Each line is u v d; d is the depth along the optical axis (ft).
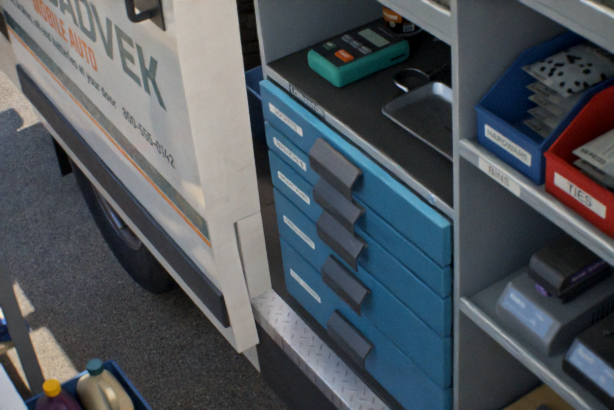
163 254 8.731
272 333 8.060
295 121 6.821
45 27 9.261
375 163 6.376
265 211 9.038
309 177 6.974
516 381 6.832
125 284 11.554
